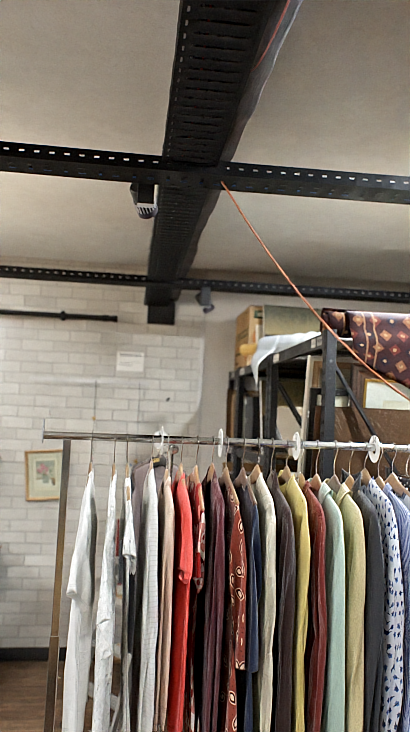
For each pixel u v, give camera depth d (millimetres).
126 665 1881
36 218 4102
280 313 4566
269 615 1880
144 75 2334
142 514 2246
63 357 5114
